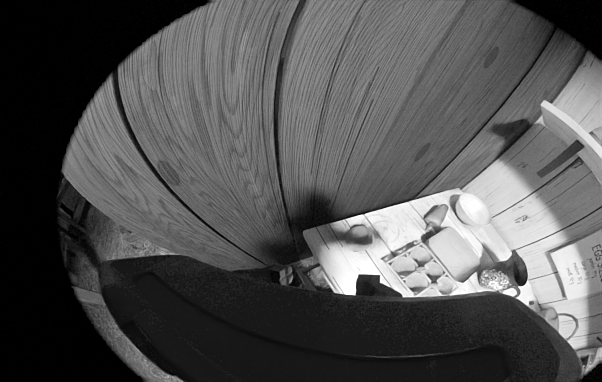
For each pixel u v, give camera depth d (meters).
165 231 0.208
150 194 0.130
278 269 0.103
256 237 0.454
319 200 0.426
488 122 0.350
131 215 0.116
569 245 0.259
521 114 0.249
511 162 0.406
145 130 0.060
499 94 0.241
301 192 0.357
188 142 0.122
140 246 0.585
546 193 0.331
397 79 0.169
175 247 0.268
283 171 0.271
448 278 0.310
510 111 0.271
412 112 0.252
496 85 0.205
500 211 0.503
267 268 0.101
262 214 0.362
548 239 0.347
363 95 0.185
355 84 0.161
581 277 0.196
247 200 0.290
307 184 0.340
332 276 0.290
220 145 0.158
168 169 0.129
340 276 0.294
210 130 0.129
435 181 0.624
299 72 0.116
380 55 0.119
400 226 0.406
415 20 0.055
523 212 0.422
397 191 0.608
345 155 0.306
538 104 0.187
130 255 0.477
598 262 0.144
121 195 0.080
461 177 0.521
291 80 0.123
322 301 0.053
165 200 0.161
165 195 0.155
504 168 0.437
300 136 0.217
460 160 0.497
